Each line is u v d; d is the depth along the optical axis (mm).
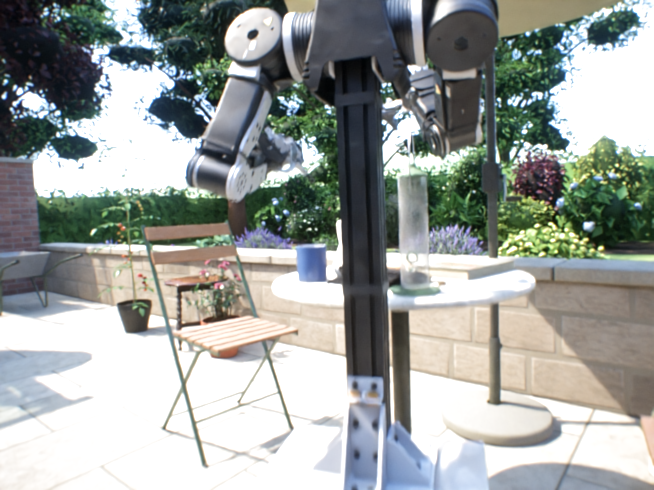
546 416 1790
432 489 674
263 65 687
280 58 696
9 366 2868
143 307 3583
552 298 2032
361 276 686
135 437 1868
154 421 2012
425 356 2466
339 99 673
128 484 1536
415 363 2509
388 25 623
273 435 1846
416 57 646
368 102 661
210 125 683
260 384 2414
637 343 1836
